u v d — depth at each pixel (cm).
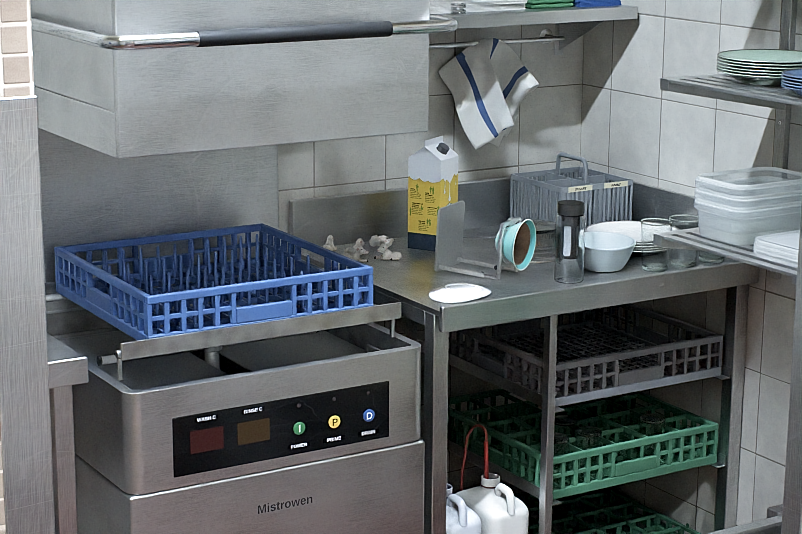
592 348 431.4
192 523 337.4
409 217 416.5
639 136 438.0
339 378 348.3
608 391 397.0
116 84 311.2
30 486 142.9
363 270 355.6
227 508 340.8
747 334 412.1
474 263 400.2
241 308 342.6
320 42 330.6
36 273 139.4
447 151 412.7
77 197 380.9
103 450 338.4
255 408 339.1
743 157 406.2
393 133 343.3
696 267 396.3
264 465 343.3
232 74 322.4
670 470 412.1
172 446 331.6
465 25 404.1
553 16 416.6
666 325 437.5
